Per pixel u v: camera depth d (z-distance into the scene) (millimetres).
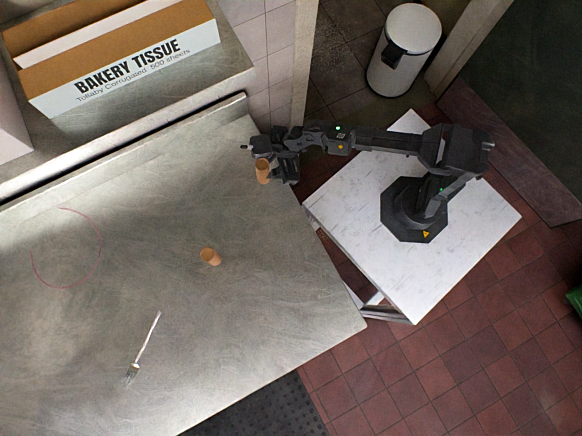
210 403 953
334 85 2165
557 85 1463
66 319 991
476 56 1697
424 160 761
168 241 1043
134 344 981
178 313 1001
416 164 1208
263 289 1019
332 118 2119
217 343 986
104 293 1008
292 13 891
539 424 1783
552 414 1794
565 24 1297
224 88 573
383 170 1201
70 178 975
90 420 938
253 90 1114
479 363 1842
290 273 1030
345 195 1180
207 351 981
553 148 1662
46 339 979
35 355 969
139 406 948
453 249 1149
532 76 1529
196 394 957
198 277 1023
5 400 943
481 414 1789
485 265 1951
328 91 2156
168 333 989
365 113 2130
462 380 1822
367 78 2154
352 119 2120
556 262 1961
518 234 1991
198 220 1058
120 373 964
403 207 1090
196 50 561
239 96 1036
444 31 2135
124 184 1077
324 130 836
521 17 1412
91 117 539
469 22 1692
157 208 1063
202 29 529
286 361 979
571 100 1453
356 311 1011
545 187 1839
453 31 1807
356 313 1010
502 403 1802
